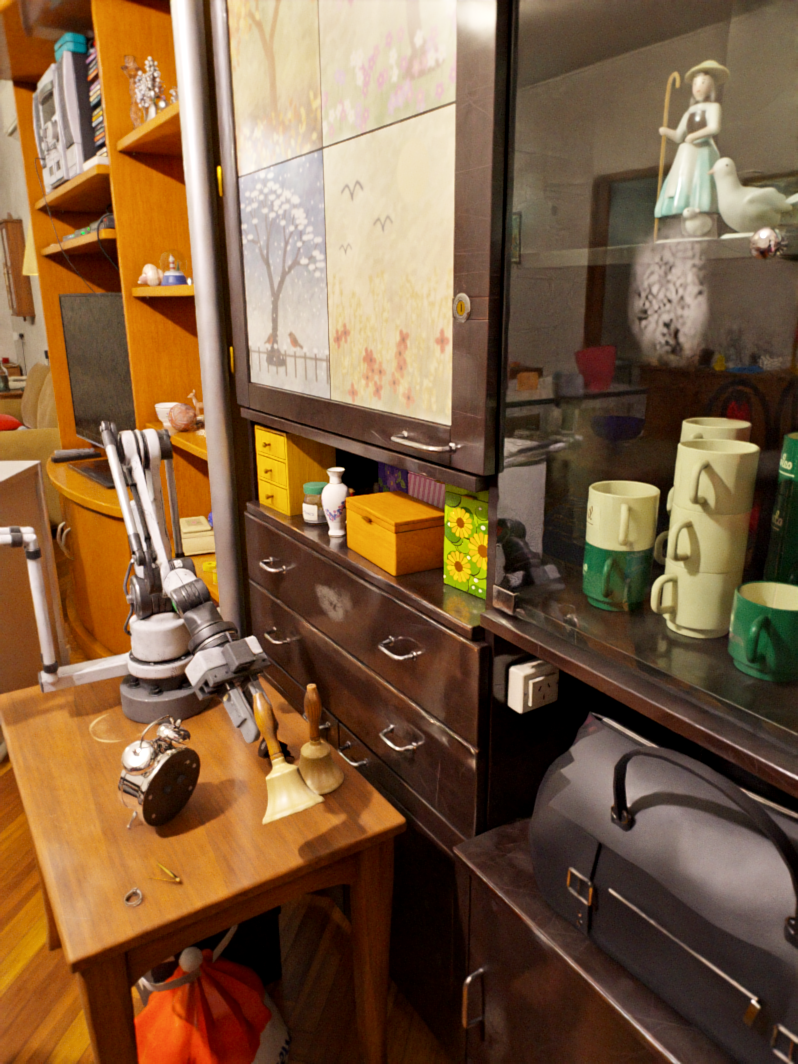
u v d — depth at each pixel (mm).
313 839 1047
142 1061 1174
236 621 1752
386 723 1259
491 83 816
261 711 1010
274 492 1562
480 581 1099
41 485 2509
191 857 1015
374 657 1256
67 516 2825
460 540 1116
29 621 2443
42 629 1266
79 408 3081
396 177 999
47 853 1023
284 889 1039
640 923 819
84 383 2966
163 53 2150
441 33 880
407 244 1003
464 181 878
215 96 1528
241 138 1378
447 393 982
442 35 879
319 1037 1378
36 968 1523
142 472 1243
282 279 1331
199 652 1023
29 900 1696
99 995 902
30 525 2462
